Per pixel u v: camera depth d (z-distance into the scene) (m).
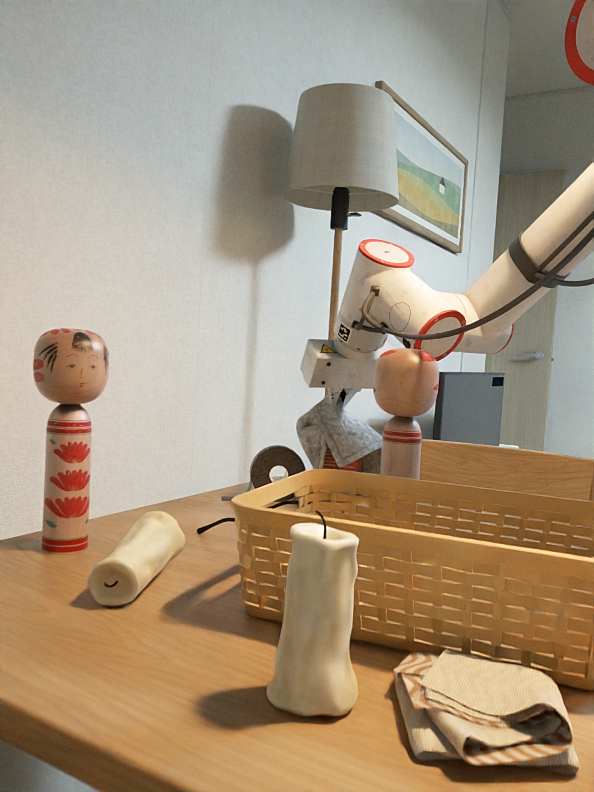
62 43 1.048
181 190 1.306
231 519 0.801
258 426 1.601
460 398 2.189
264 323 1.587
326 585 0.428
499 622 0.498
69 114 1.070
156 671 0.480
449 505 0.716
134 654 0.504
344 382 1.031
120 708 0.428
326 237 1.807
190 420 1.385
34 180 1.025
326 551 0.424
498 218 3.957
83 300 1.124
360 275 0.931
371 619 0.540
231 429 1.509
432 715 0.411
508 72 3.693
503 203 3.939
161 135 1.248
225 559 0.743
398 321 0.875
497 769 0.387
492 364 3.993
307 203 1.634
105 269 1.159
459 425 2.203
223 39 1.378
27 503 1.061
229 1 1.384
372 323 0.896
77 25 1.069
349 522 0.530
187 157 1.313
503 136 4.058
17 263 1.012
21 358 1.031
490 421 2.526
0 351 0.999
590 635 0.476
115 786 0.380
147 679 0.467
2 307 0.996
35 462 1.068
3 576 0.651
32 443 1.060
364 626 0.543
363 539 0.528
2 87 0.968
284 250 1.636
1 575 0.653
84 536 0.741
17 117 0.992
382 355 0.809
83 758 0.393
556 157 3.911
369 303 0.902
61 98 1.055
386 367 0.793
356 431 1.052
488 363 4.006
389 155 1.455
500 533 0.693
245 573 0.586
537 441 3.860
